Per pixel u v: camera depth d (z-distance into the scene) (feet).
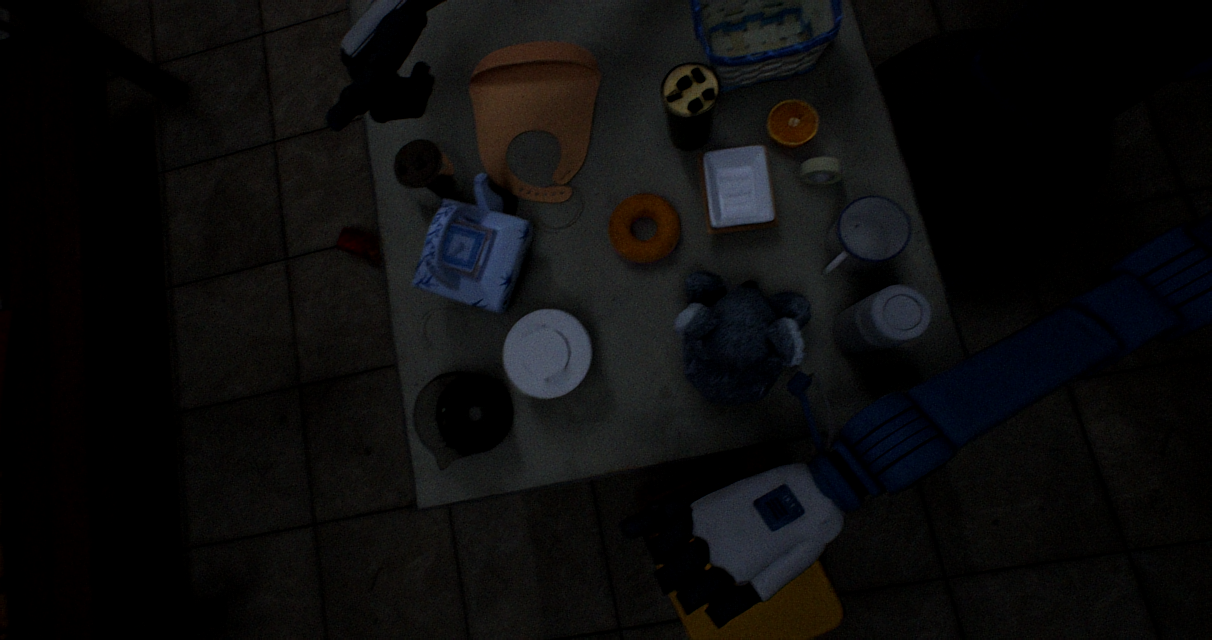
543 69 3.063
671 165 2.889
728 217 2.729
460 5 3.208
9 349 4.614
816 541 1.862
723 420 2.666
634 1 3.057
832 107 2.816
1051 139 3.991
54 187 4.917
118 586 4.526
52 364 4.652
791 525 1.866
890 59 4.580
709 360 2.440
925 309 2.073
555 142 2.998
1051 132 3.968
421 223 3.038
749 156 2.712
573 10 3.101
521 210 2.967
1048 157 4.071
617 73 3.008
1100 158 4.021
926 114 4.240
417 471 2.837
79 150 4.976
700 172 2.739
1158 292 2.182
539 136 3.016
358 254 5.512
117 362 4.909
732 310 2.143
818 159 2.611
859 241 2.690
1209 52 2.965
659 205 2.744
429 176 2.784
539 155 3.000
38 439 4.564
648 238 2.849
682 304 2.775
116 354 4.916
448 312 2.940
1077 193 4.008
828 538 1.864
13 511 4.497
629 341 2.785
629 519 2.062
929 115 4.236
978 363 1.994
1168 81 3.235
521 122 3.033
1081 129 3.806
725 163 2.747
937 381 1.945
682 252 2.813
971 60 4.201
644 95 2.967
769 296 2.722
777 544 1.843
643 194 2.781
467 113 3.098
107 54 5.486
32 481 4.514
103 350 4.813
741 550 1.838
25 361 4.692
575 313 2.844
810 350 2.658
